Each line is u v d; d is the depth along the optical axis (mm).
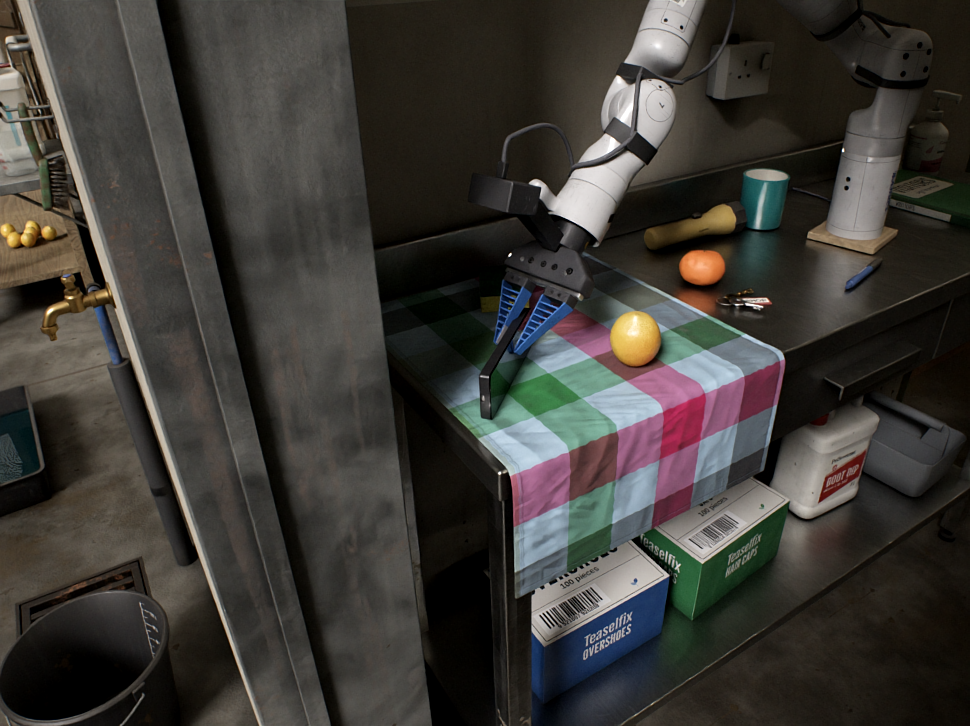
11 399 2382
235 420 591
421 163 1034
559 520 796
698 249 1217
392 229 1055
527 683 991
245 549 667
